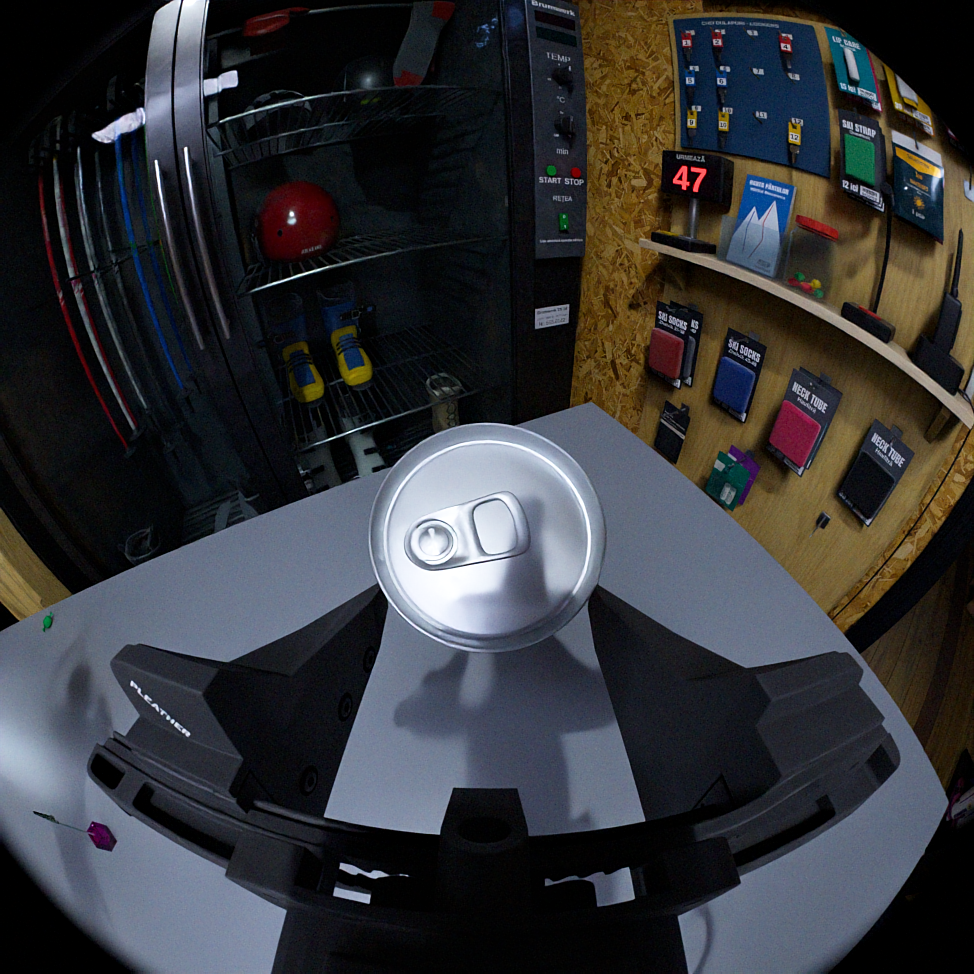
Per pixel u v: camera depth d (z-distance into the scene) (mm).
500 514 124
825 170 277
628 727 85
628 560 394
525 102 472
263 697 57
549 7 301
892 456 375
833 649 275
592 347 1094
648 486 473
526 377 907
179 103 223
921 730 514
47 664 257
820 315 384
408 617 106
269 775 54
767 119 301
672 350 714
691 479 905
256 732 53
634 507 448
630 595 363
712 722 54
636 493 465
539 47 382
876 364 375
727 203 480
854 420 453
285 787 58
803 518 619
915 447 342
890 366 350
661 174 598
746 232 470
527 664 320
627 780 235
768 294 526
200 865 152
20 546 397
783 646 294
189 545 430
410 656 330
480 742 271
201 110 259
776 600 334
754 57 210
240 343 557
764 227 436
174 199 341
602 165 718
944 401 227
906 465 349
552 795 234
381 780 246
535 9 303
